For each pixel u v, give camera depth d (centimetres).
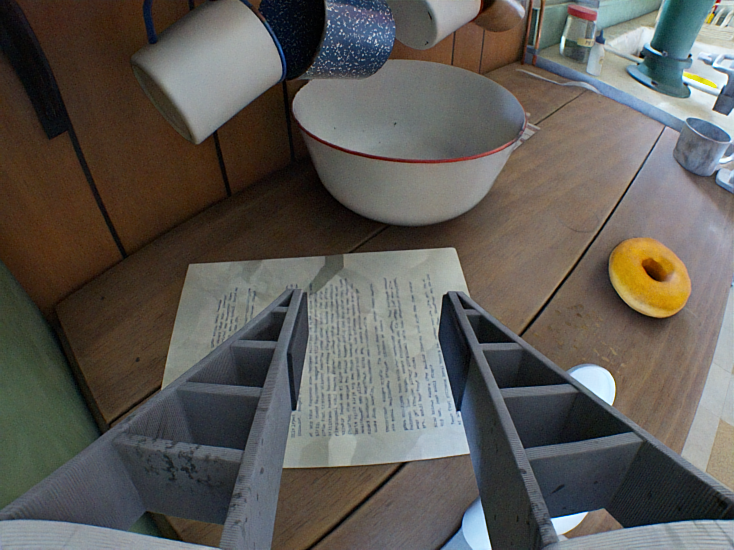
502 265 43.5
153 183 43.5
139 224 44.6
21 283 35.6
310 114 47.1
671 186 54.8
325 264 43.5
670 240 46.2
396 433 31.1
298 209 49.7
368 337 37.3
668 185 54.9
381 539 25.4
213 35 23.6
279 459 6.9
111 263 44.0
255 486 5.1
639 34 121.2
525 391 6.8
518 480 5.1
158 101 27.3
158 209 45.7
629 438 5.5
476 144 51.4
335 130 52.1
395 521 26.4
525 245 45.5
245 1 24.1
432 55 66.9
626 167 57.7
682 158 58.5
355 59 32.2
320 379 34.5
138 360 35.2
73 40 28.8
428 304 39.8
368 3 30.7
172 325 38.1
